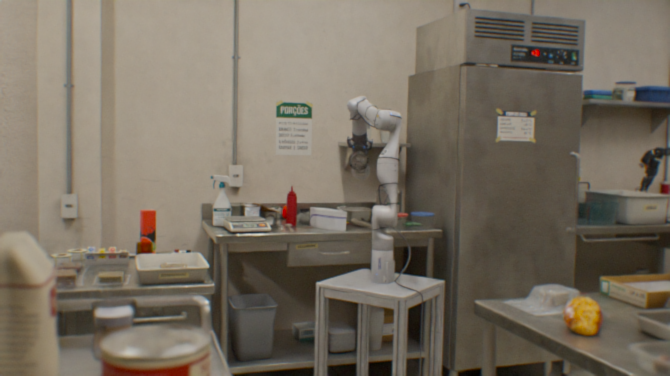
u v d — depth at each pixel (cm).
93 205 328.1
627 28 430.7
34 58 324.1
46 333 83.8
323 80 370.1
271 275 369.0
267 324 315.1
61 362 126.3
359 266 384.8
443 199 337.4
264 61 359.2
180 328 100.7
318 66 368.7
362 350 305.2
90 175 326.7
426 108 356.9
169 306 256.2
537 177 332.2
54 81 318.5
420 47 364.3
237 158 358.5
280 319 372.5
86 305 139.9
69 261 299.7
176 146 348.2
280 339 350.1
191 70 347.7
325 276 378.8
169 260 296.9
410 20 383.5
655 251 451.0
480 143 320.9
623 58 431.4
